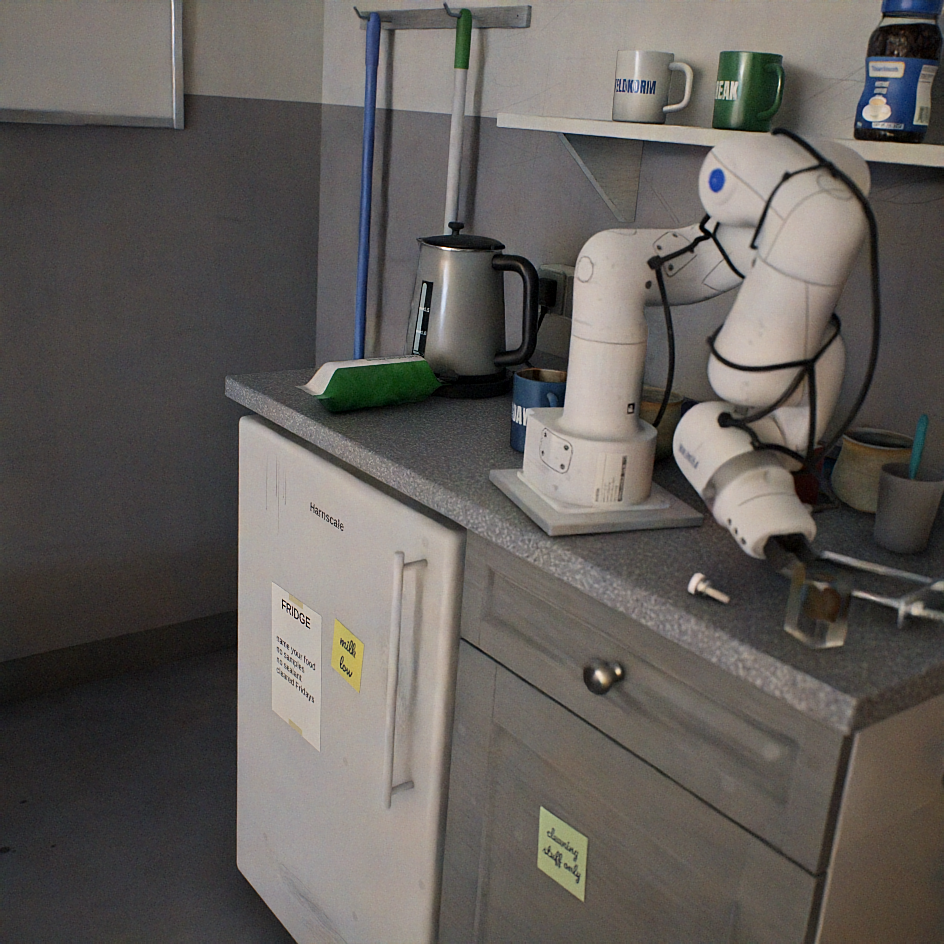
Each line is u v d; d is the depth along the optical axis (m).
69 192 2.225
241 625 1.764
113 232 2.299
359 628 1.461
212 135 2.365
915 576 1.051
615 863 1.127
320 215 2.565
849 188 0.921
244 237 2.475
